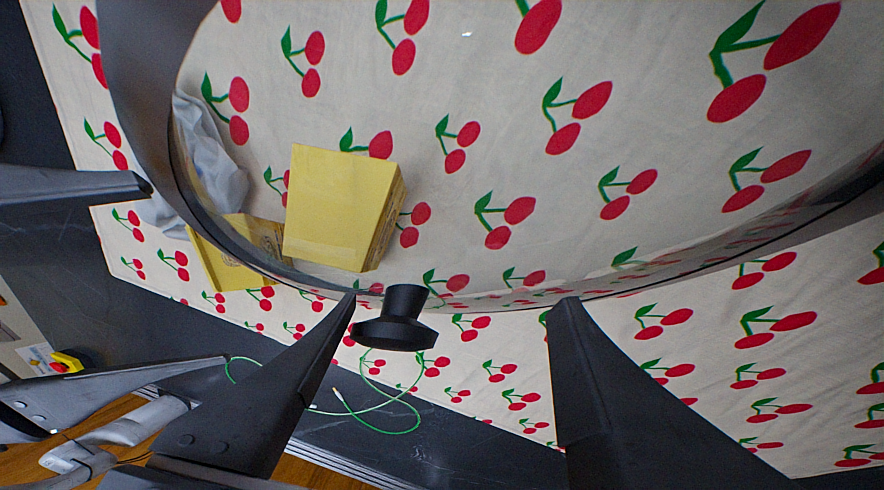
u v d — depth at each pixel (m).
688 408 0.054
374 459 0.679
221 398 0.073
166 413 0.650
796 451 0.347
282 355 0.082
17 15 0.243
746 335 0.270
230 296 0.416
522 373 0.374
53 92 0.280
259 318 0.433
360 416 0.557
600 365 0.064
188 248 0.373
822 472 0.359
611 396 0.058
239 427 0.065
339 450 0.695
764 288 0.240
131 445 0.588
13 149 0.338
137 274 0.435
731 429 0.349
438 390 0.441
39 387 0.109
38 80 0.276
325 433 0.650
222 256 0.259
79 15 0.232
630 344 0.306
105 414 1.438
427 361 0.404
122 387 0.115
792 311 0.246
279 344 0.465
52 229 0.416
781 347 0.269
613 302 0.280
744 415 0.331
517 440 0.479
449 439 0.532
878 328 0.239
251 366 0.534
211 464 0.060
